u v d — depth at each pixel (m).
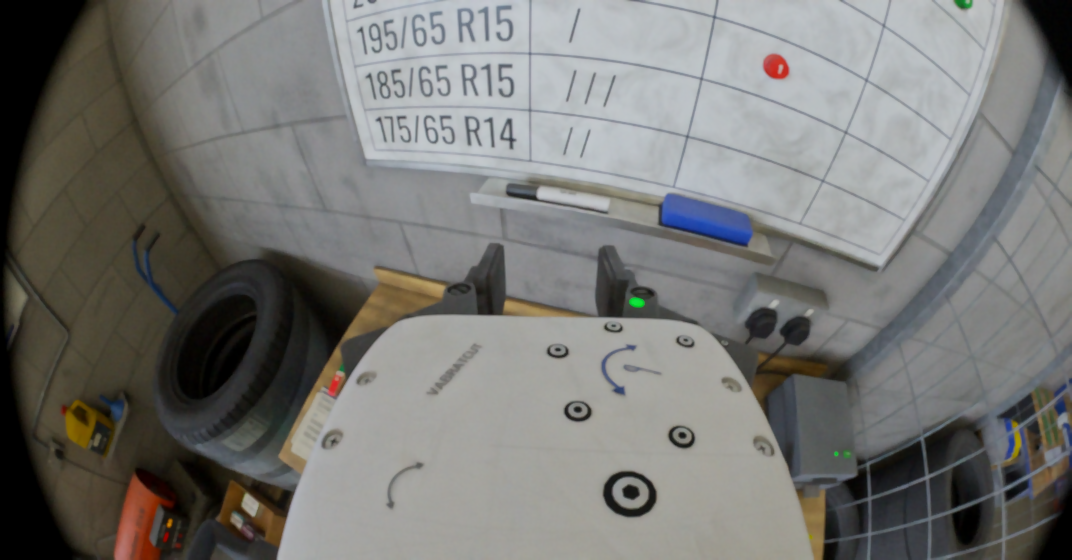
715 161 0.354
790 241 0.411
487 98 0.366
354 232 0.660
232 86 0.389
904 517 0.540
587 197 0.397
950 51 0.110
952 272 0.283
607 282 0.134
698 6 0.227
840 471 0.374
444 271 0.680
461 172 0.459
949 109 0.159
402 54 0.331
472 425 0.054
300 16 0.288
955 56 0.109
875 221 0.319
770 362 0.612
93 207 0.365
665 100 0.318
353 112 0.411
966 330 0.359
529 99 0.357
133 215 0.610
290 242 0.778
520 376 0.066
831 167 0.299
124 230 0.571
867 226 0.330
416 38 0.312
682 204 0.378
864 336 0.492
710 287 0.526
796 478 0.397
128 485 0.436
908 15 0.120
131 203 0.583
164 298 0.663
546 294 0.651
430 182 0.507
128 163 0.508
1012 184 0.131
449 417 0.055
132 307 0.662
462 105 0.379
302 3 0.271
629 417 0.057
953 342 0.398
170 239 0.862
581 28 0.278
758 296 0.455
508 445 0.050
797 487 0.432
